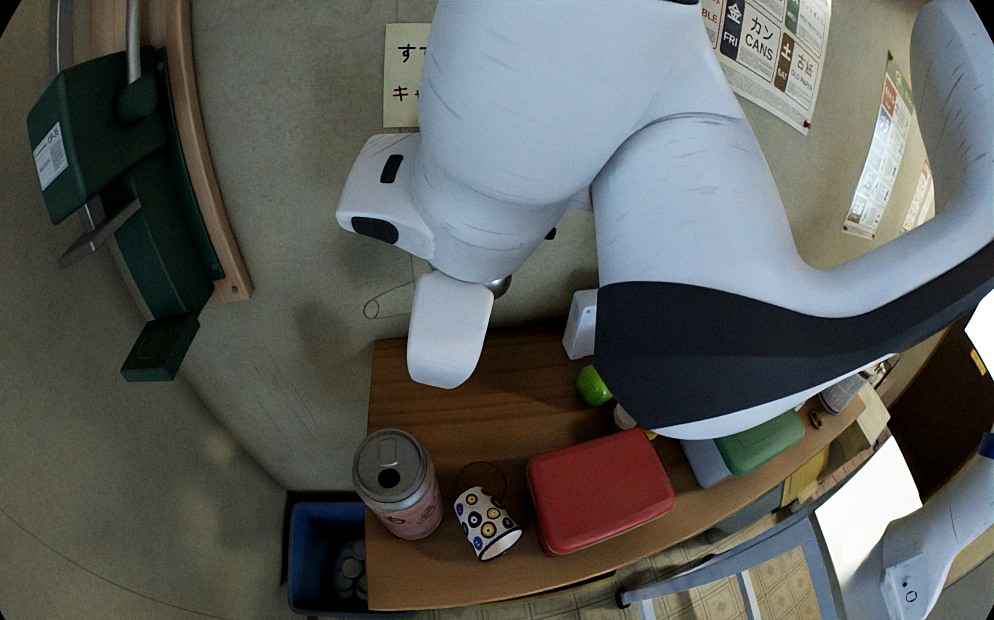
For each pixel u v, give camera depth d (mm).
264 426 575
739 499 304
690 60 73
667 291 94
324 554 828
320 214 336
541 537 277
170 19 115
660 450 363
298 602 580
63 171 71
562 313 511
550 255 436
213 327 394
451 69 81
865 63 208
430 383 261
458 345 222
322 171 304
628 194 114
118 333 274
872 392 670
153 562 231
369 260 390
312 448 653
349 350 481
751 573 786
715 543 909
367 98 267
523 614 791
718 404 85
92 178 102
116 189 154
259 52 199
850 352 59
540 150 96
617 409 378
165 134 189
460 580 257
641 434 308
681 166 97
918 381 857
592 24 56
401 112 283
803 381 71
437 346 219
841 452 653
